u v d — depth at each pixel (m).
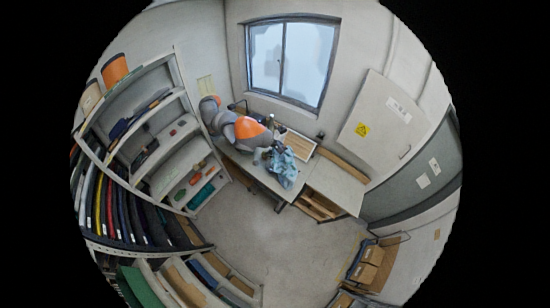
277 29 0.490
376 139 0.478
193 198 1.337
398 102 0.237
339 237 1.253
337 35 0.299
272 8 0.256
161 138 0.715
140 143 0.624
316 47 0.476
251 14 0.345
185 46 0.445
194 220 1.399
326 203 1.057
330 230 1.337
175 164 0.963
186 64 0.598
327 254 1.127
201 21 0.313
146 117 0.394
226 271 0.859
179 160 0.993
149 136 0.692
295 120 1.025
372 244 0.940
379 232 1.002
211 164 1.397
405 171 0.502
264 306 0.675
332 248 1.170
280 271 1.042
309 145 0.954
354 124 0.546
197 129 1.188
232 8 0.290
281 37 0.549
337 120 0.735
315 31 0.364
